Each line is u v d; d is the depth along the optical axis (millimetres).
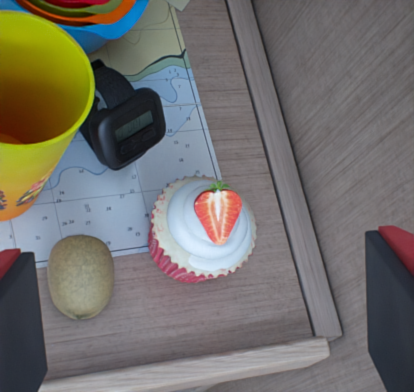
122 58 603
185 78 613
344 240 568
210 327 546
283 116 633
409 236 112
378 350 115
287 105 626
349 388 578
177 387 524
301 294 577
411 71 484
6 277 109
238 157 603
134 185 567
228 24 645
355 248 556
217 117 610
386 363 109
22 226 531
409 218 498
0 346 99
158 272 549
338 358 588
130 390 496
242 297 562
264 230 587
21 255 119
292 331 564
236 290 562
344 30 546
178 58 618
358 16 529
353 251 558
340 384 589
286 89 625
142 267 547
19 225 531
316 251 594
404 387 99
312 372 625
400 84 495
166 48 618
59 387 481
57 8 544
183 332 539
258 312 561
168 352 531
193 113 604
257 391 719
